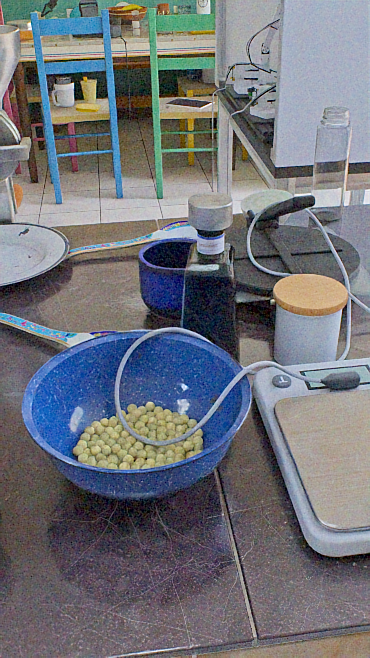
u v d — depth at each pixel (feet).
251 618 1.368
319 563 1.474
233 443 1.824
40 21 9.705
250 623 1.357
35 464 1.771
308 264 2.512
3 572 1.474
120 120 16.084
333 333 2.046
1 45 2.571
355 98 4.660
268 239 2.726
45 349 2.258
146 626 1.351
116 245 2.887
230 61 7.345
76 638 1.332
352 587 1.419
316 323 1.994
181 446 1.741
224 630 1.340
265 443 1.821
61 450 1.708
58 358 1.787
